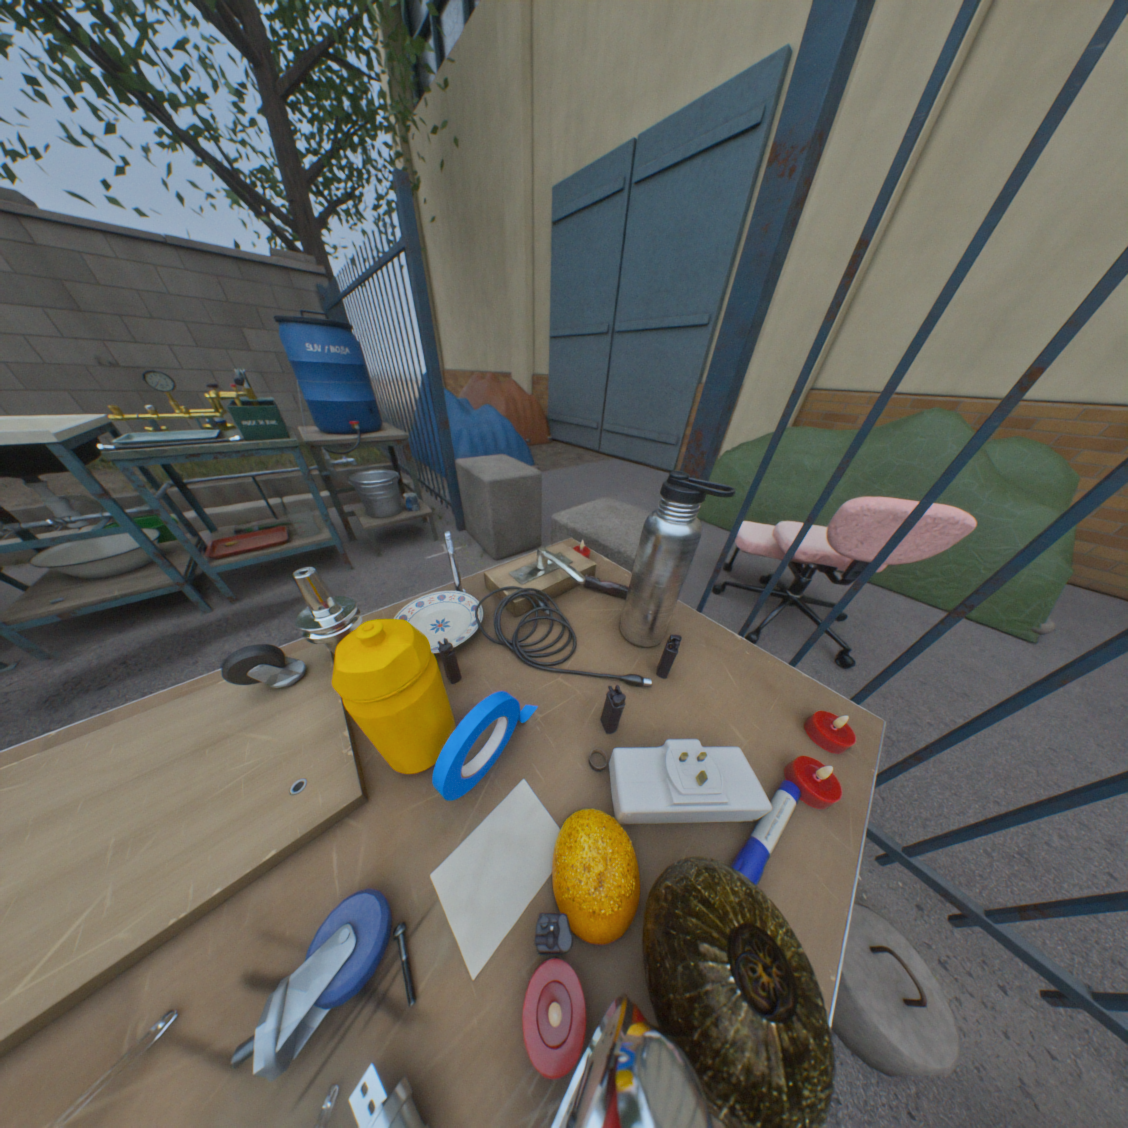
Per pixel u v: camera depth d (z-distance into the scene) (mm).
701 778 245
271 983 192
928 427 1718
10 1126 153
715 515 2578
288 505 2357
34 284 2295
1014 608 1542
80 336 2505
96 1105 158
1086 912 480
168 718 312
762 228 482
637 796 256
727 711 367
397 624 237
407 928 213
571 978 186
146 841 233
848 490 1962
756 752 327
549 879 237
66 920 199
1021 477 1698
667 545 342
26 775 265
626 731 340
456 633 447
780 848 260
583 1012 176
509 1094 166
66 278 2361
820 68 391
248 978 193
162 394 2898
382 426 2212
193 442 1186
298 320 1549
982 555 1599
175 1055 171
